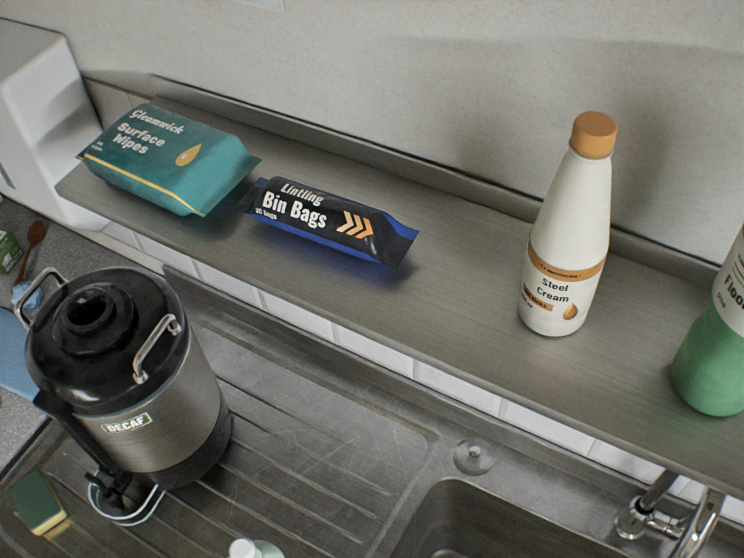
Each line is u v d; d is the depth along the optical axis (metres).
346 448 1.128
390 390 1.175
